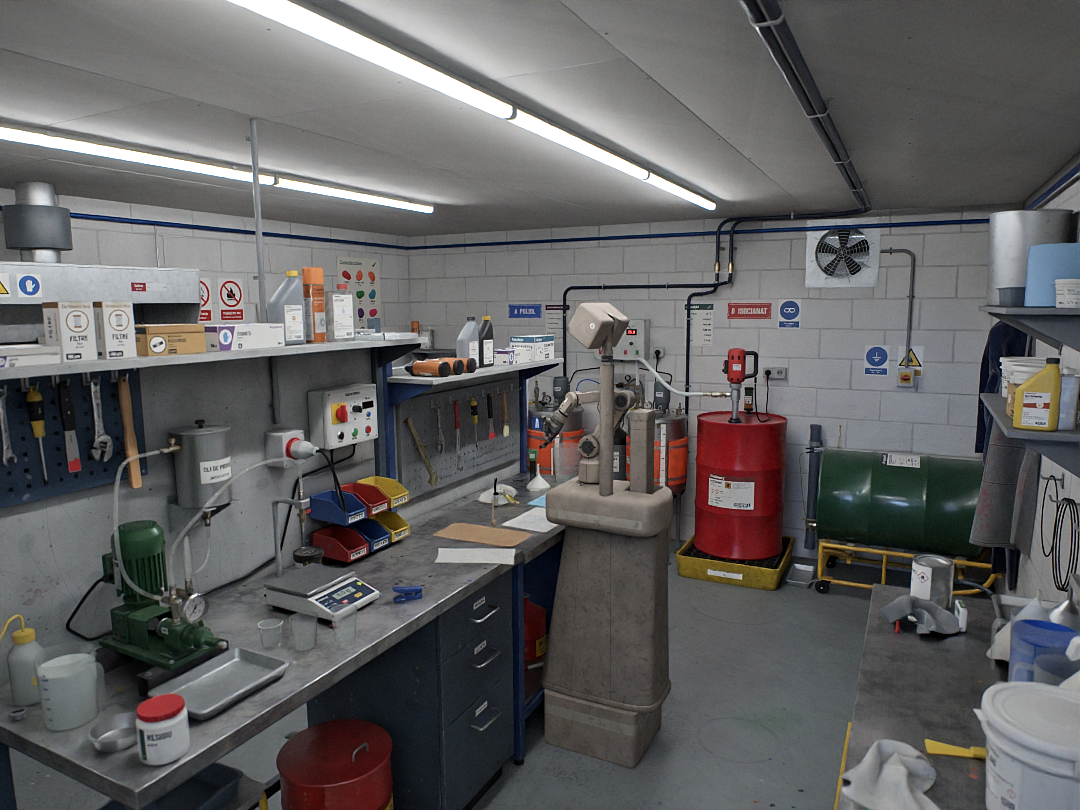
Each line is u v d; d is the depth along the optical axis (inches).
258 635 77.43
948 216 175.93
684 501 215.99
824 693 131.58
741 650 148.46
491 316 237.73
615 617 110.90
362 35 60.17
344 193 141.97
